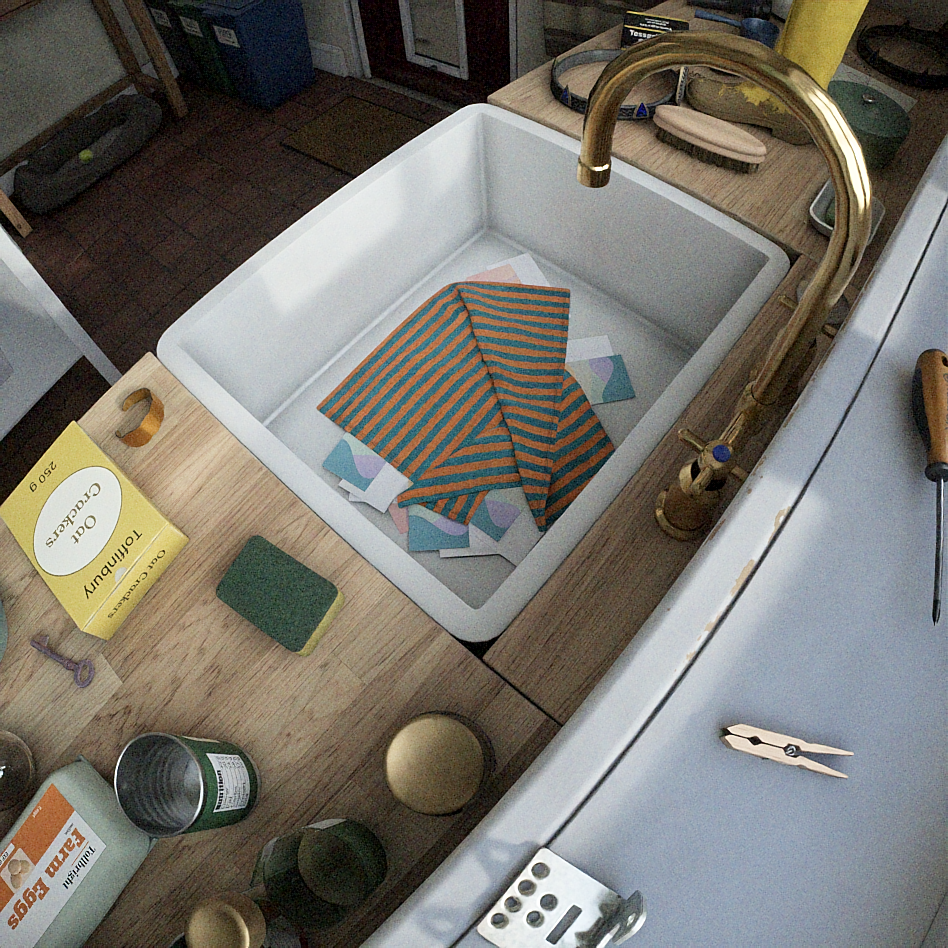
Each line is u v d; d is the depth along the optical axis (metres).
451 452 0.844
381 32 2.151
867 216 0.297
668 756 0.274
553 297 0.961
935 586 0.282
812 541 0.316
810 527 0.319
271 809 0.445
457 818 0.440
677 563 0.519
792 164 0.745
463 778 0.360
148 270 1.959
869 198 0.289
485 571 0.782
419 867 0.423
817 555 0.312
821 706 0.278
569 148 0.775
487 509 0.811
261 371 0.820
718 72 0.848
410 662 0.495
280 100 2.352
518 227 0.978
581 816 0.265
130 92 2.486
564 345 0.920
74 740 0.467
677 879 0.248
